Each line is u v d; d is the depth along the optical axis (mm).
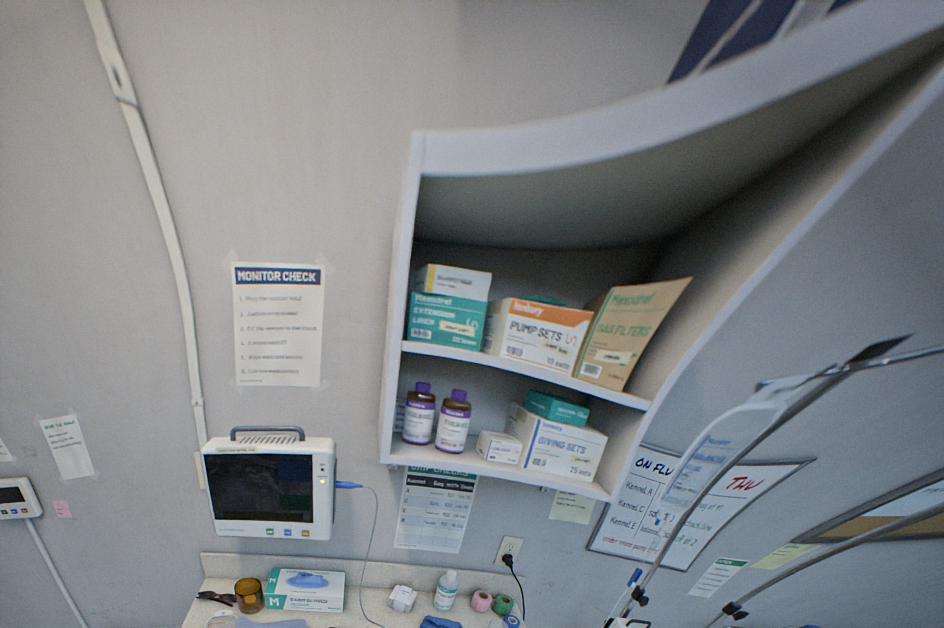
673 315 468
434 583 1180
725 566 1004
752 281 403
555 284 532
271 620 1085
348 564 1144
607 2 426
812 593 1075
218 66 444
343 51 431
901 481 804
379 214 496
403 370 713
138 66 454
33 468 896
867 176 513
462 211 403
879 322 607
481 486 938
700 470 531
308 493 792
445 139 332
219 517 846
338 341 684
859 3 329
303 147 463
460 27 424
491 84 438
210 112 459
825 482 794
